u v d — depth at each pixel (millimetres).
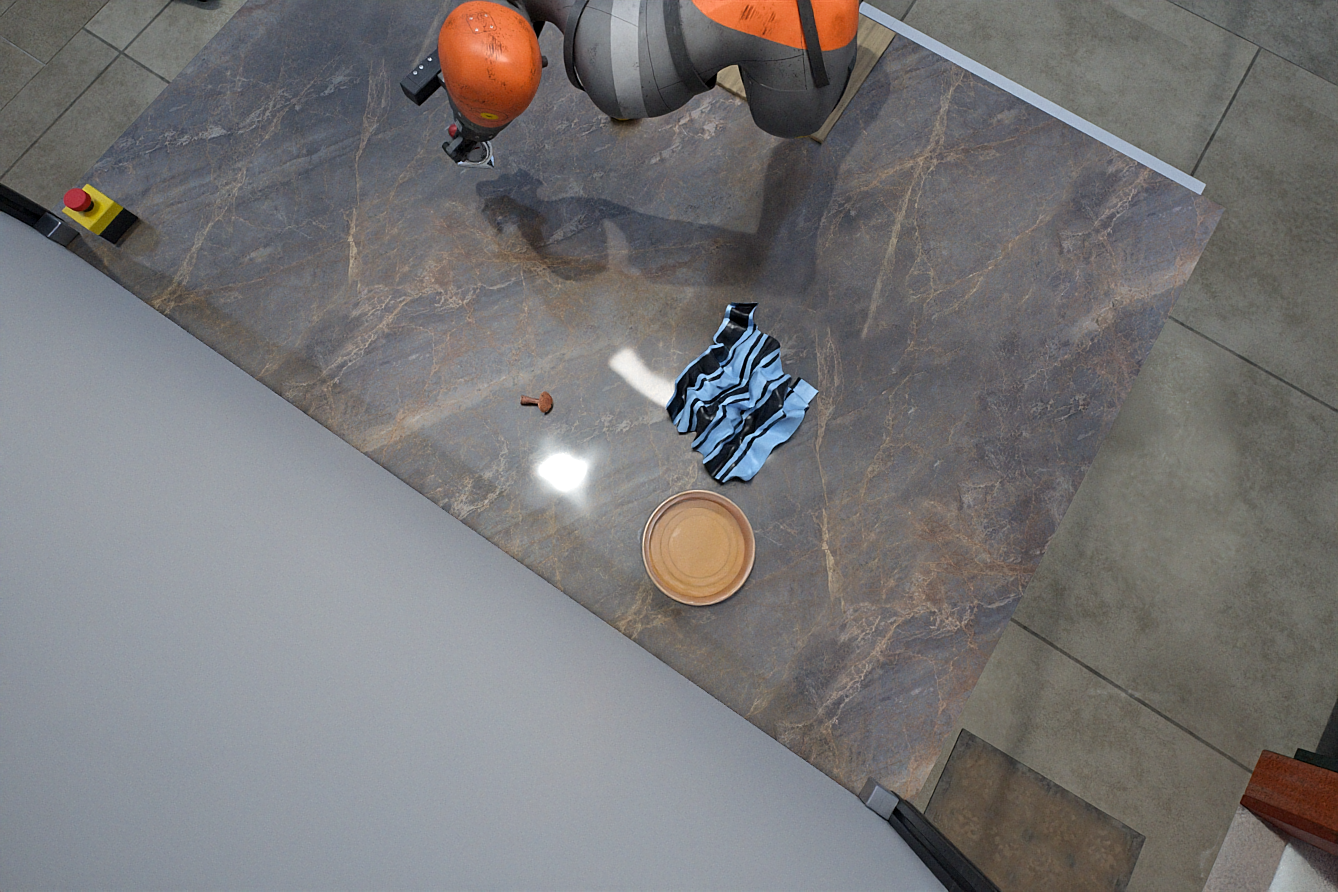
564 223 1135
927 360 1083
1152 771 1760
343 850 197
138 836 158
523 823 279
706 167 1157
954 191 1148
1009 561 1015
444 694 355
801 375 1078
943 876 740
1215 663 1818
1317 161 2144
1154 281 1113
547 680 505
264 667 266
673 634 992
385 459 1048
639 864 312
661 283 1111
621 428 1059
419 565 591
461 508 1032
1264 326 2025
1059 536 1890
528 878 244
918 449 1052
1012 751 1770
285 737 231
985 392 1072
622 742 477
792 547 1020
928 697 974
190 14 2259
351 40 1212
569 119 1177
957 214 1139
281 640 296
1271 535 1891
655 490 1038
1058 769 1761
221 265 1118
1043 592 1857
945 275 1115
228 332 1092
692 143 1167
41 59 2221
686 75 699
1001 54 2228
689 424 1037
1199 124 2172
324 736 247
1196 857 1717
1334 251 2077
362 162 1159
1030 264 1119
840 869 527
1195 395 1978
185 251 1123
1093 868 1706
